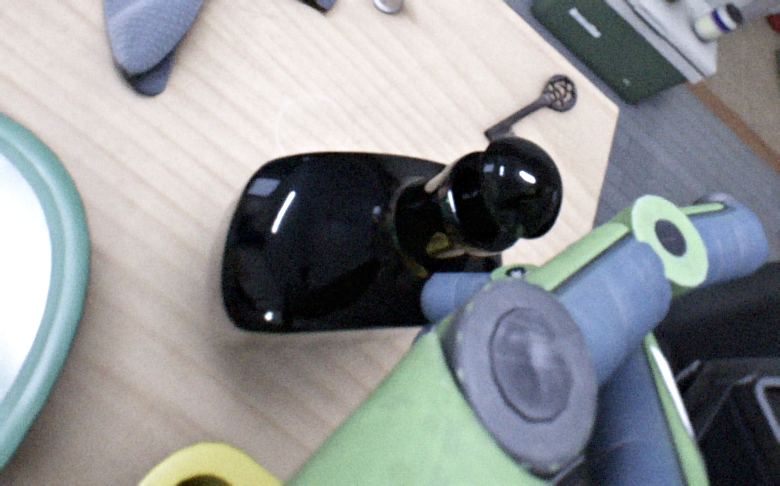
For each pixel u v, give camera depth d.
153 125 0.295
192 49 0.331
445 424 0.054
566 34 1.895
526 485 0.053
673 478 0.063
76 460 0.212
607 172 1.690
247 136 0.322
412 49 0.441
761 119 2.575
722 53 2.731
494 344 0.063
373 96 0.392
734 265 0.099
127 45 0.281
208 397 0.246
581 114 0.525
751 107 2.582
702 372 0.828
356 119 0.373
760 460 0.762
